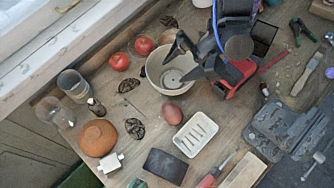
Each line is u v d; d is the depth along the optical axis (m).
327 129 1.671
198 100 0.839
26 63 0.673
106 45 0.862
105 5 0.734
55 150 1.086
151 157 0.751
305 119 0.667
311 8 0.931
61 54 0.696
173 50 0.654
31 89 0.743
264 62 0.879
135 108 0.842
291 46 0.897
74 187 1.338
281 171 1.588
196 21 0.963
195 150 0.773
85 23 0.713
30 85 0.730
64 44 0.689
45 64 0.677
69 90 0.758
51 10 0.688
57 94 0.837
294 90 0.817
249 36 0.534
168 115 0.767
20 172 0.994
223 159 0.762
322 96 0.819
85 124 0.797
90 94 0.851
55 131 1.004
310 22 0.932
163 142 0.792
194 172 0.752
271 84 0.846
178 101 0.842
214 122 0.807
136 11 0.899
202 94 0.847
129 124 0.821
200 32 0.943
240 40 0.535
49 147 1.036
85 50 0.807
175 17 0.976
